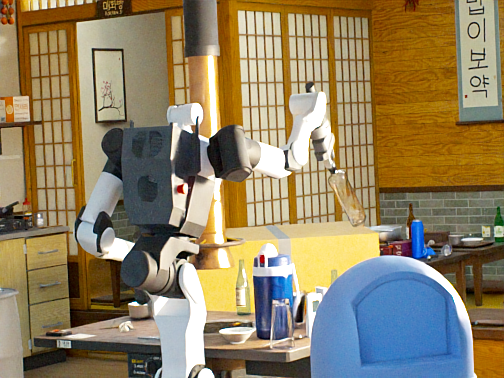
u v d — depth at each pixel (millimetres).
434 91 10092
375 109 10343
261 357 4719
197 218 4621
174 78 9130
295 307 5000
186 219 4566
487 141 9870
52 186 9824
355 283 3776
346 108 10029
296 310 5001
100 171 10646
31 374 9192
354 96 10123
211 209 5259
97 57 10624
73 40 9642
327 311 3795
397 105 10277
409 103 10217
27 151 9916
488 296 9269
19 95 9947
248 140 4612
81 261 9686
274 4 9275
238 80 8888
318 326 3815
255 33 9101
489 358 7927
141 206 4566
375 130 10338
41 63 9817
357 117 10153
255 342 4910
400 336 3774
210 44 5234
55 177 9793
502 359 7880
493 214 9876
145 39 11111
